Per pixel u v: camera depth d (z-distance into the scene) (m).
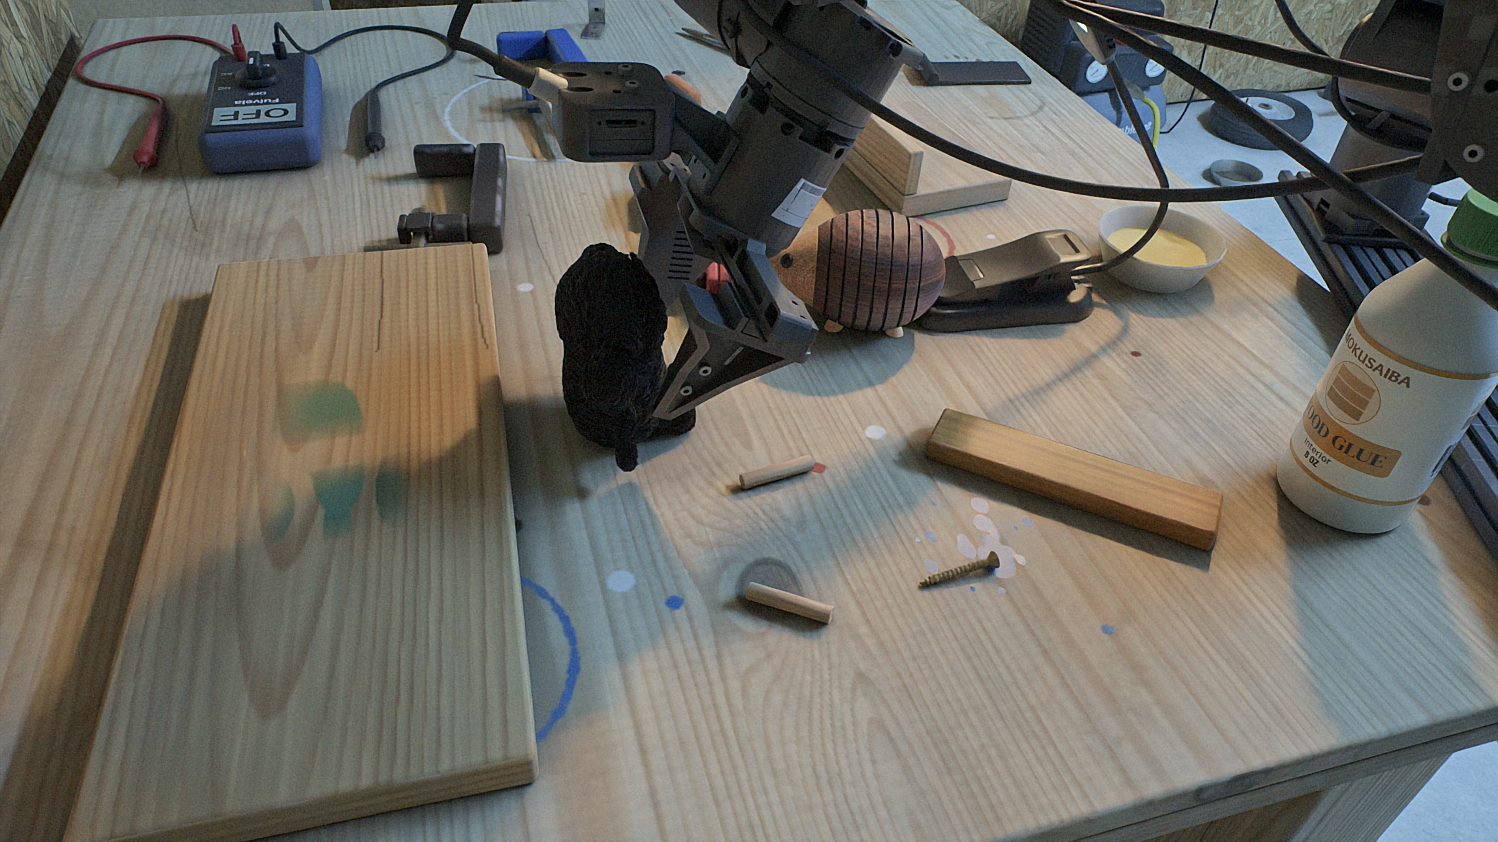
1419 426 0.453
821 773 0.389
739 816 0.375
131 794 0.352
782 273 0.589
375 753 0.367
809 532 0.483
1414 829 1.260
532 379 0.561
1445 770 1.323
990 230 0.708
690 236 0.484
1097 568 0.475
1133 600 0.461
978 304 0.616
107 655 0.416
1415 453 0.462
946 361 0.591
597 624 0.437
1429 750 0.440
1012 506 0.503
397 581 0.426
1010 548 0.481
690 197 0.467
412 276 0.598
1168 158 2.636
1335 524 0.498
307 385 0.519
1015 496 0.509
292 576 0.426
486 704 0.383
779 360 0.471
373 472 0.474
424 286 0.591
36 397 0.531
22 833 0.360
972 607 0.454
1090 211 0.735
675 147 0.443
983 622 0.448
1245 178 2.561
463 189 0.717
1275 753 0.406
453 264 0.610
